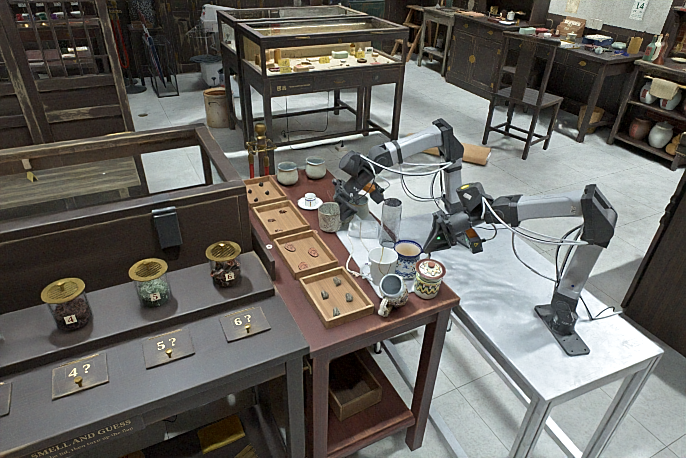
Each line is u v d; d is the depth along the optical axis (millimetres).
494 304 1464
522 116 5167
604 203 1166
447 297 1398
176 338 1139
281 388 2056
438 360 1556
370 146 4334
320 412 1393
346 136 4520
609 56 4217
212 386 1058
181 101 5229
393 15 7099
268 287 1274
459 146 1528
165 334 1150
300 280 1393
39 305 1188
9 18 2351
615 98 4801
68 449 975
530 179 3863
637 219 3374
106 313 1172
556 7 5166
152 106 5062
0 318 1146
